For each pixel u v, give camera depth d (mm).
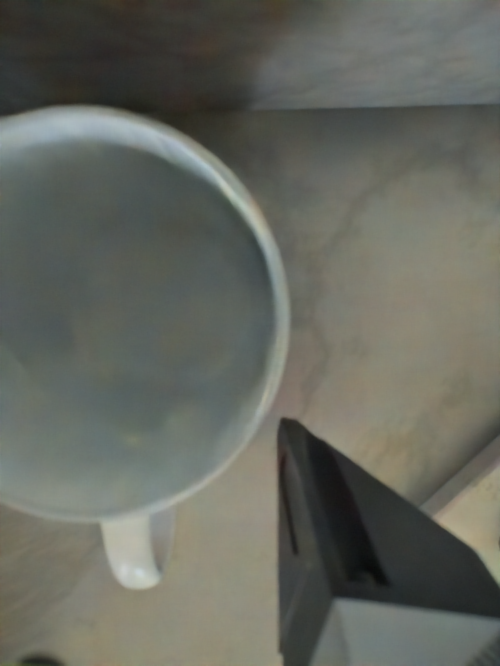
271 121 187
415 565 87
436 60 144
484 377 191
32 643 209
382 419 194
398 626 73
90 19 121
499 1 115
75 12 118
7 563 206
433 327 191
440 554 92
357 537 97
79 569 205
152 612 205
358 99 174
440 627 74
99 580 205
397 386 193
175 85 161
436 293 189
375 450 196
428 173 186
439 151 185
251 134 188
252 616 203
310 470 115
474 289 189
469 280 189
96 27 124
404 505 105
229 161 189
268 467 198
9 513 204
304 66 147
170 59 142
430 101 177
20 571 206
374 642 70
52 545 205
